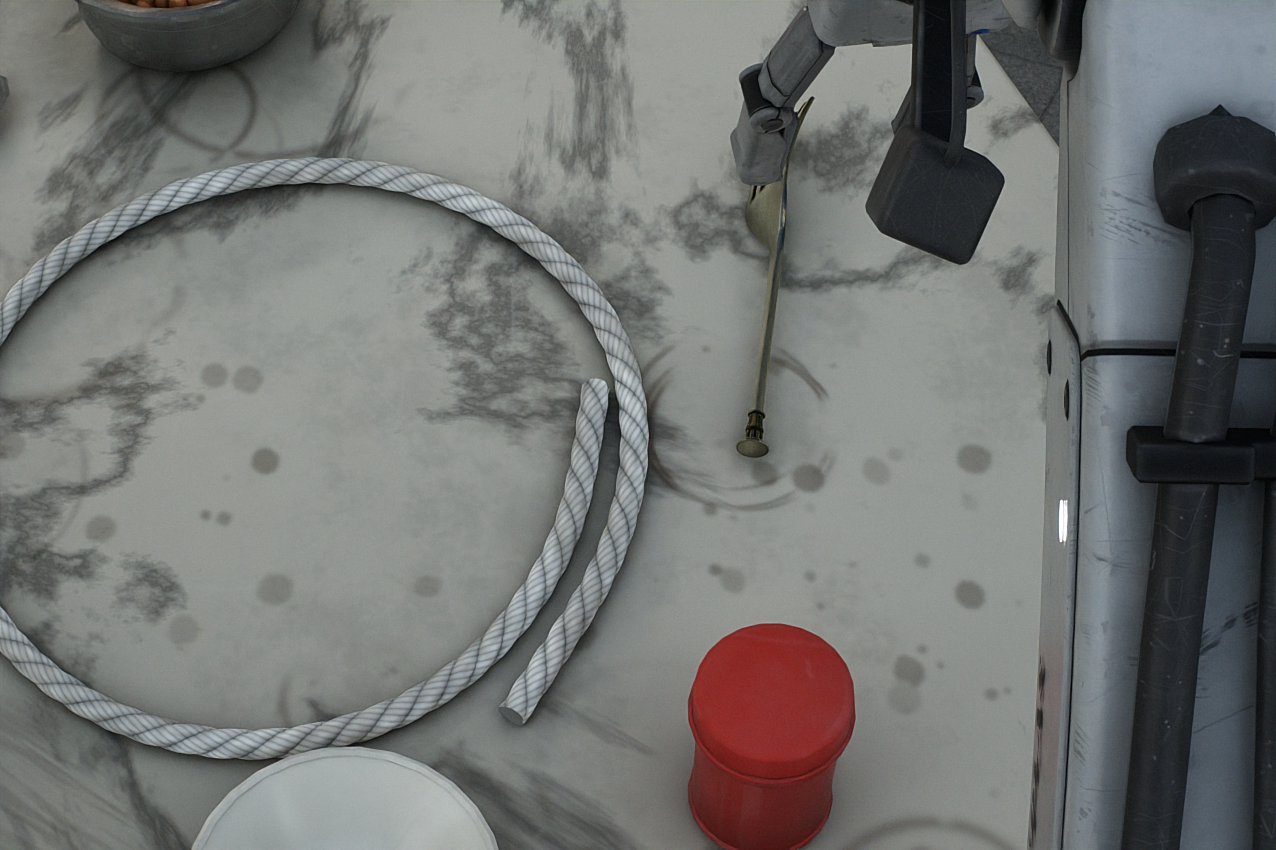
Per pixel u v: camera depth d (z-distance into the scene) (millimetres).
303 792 703
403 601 760
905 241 535
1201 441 221
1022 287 839
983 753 732
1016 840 715
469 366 814
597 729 735
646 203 857
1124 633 234
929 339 825
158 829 711
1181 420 222
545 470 790
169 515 777
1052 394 265
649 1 917
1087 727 237
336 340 819
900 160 533
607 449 795
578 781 724
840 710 661
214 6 842
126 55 877
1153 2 220
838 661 670
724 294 834
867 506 784
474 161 868
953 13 533
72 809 714
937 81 547
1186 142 219
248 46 880
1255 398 228
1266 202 219
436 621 756
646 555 772
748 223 849
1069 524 240
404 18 910
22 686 738
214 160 866
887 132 880
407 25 908
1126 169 224
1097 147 226
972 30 603
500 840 712
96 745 727
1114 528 232
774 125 651
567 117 881
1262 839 232
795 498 786
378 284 834
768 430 801
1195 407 220
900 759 731
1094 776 238
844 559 772
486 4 915
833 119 883
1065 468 245
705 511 782
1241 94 221
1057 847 247
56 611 754
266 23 877
